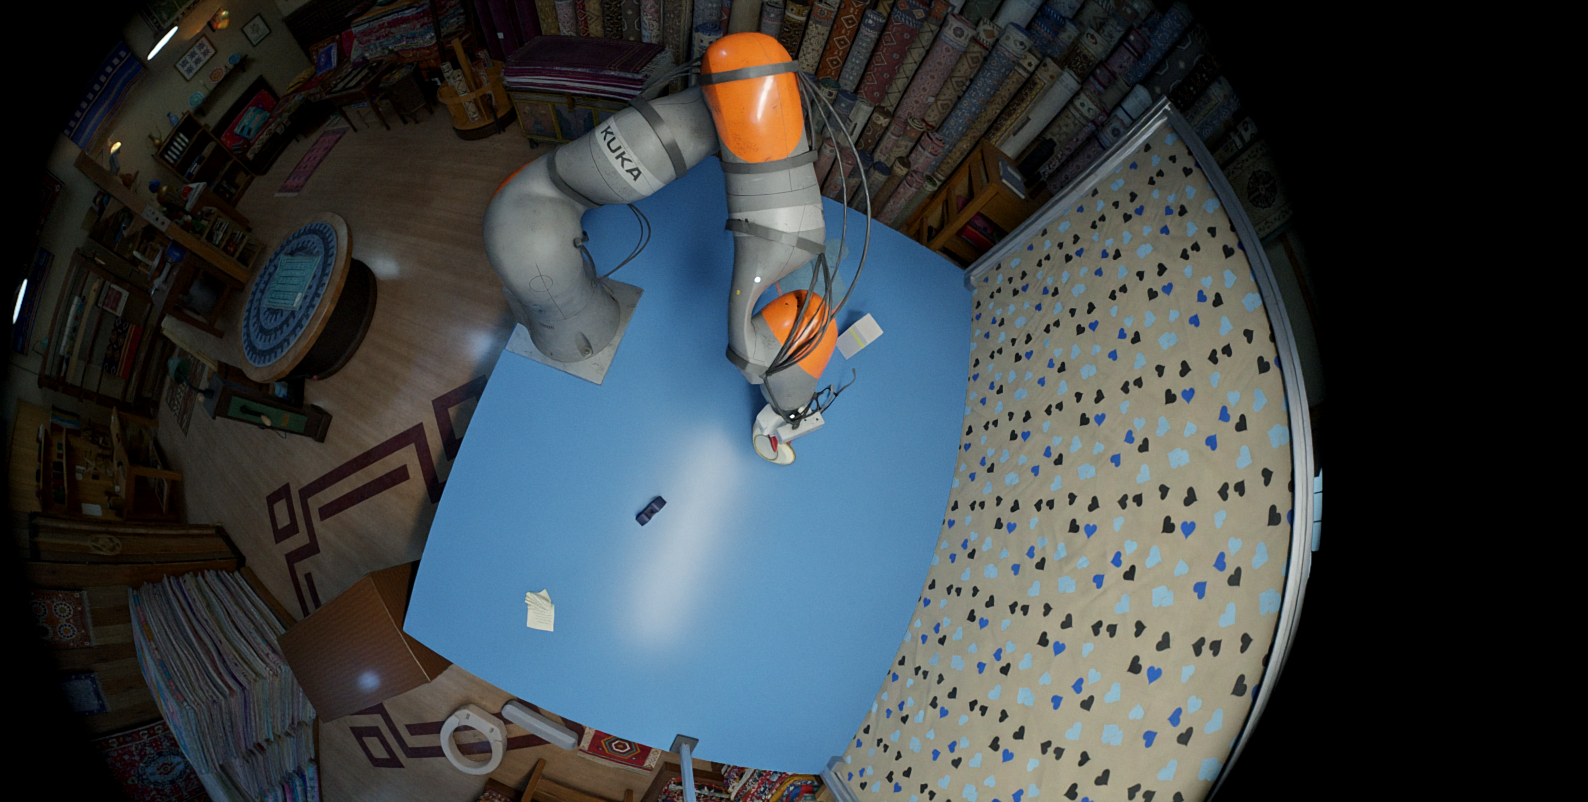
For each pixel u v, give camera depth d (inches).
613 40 56.01
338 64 79.71
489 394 35.85
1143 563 9.28
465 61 63.13
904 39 36.52
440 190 79.98
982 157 47.96
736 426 35.60
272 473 64.89
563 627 31.74
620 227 39.66
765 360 21.18
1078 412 19.19
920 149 53.09
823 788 29.17
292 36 58.91
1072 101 25.01
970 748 15.45
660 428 35.46
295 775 35.75
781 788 35.63
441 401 69.20
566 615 31.99
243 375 59.46
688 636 31.80
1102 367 16.97
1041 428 23.43
